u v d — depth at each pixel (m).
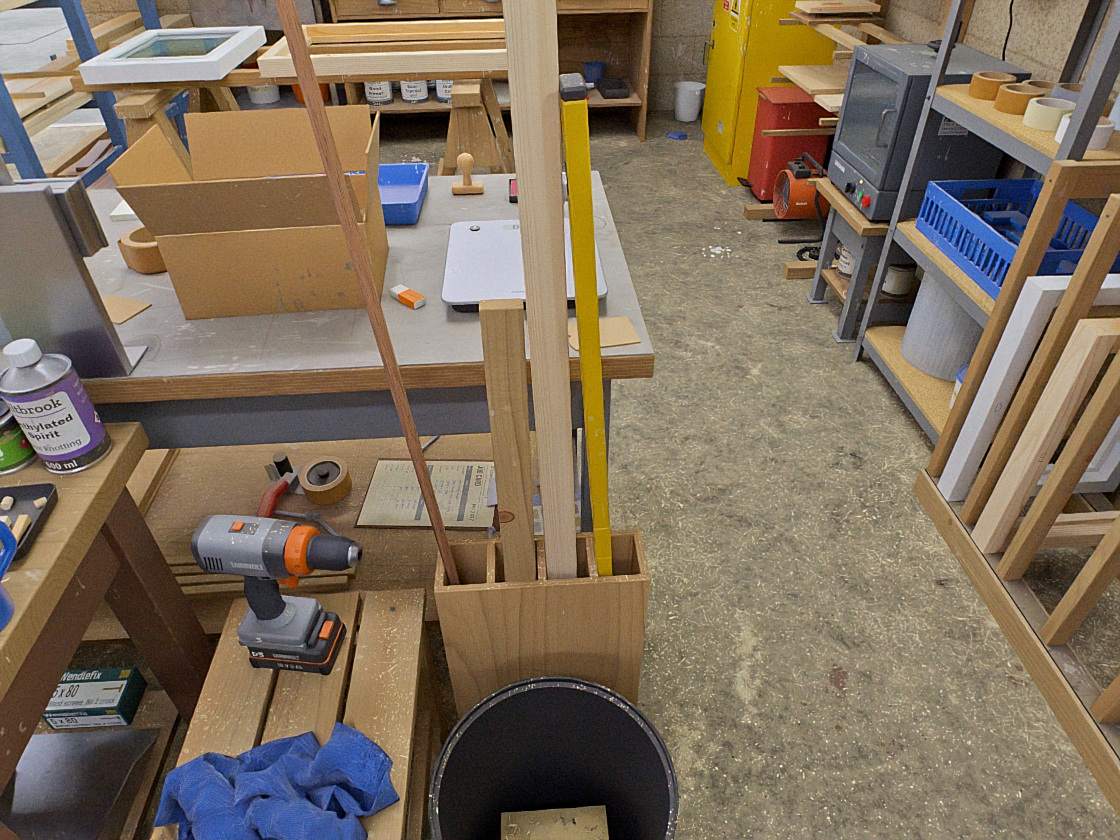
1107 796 1.311
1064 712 1.414
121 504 0.976
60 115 2.910
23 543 0.769
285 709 0.960
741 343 2.539
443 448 1.774
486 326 0.736
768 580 1.720
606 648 1.124
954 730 1.421
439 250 1.210
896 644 1.578
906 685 1.500
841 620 1.629
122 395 0.942
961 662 1.540
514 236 1.180
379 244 1.108
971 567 1.703
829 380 2.360
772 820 1.294
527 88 0.642
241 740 0.927
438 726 1.266
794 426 2.175
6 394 0.810
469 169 1.375
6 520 0.809
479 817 1.091
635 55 4.307
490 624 1.065
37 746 1.184
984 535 1.663
